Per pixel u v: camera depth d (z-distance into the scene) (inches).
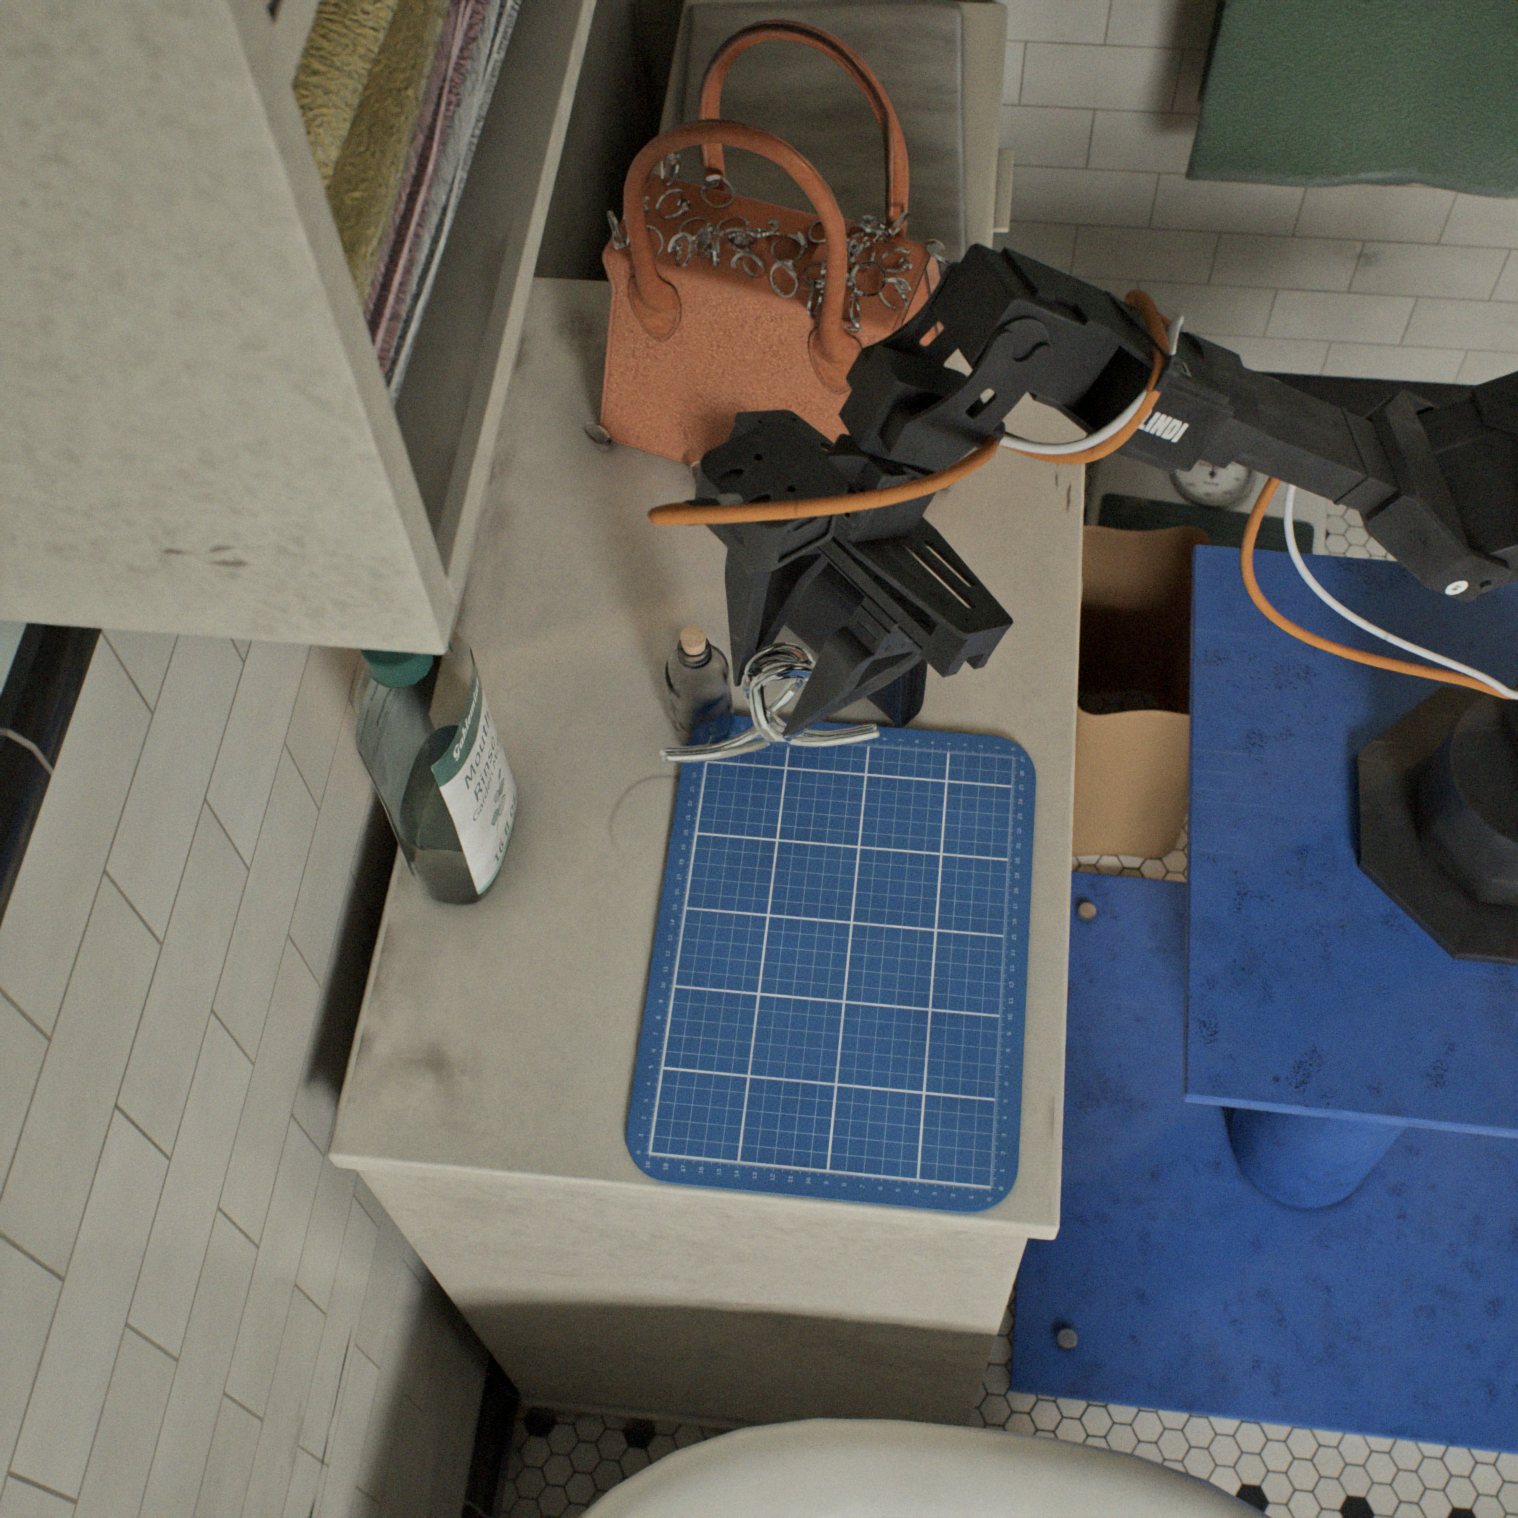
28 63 16.12
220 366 19.36
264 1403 41.93
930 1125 40.85
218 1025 37.28
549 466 50.35
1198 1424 67.70
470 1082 41.81
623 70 71.81
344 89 22.95
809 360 45.20
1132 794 74.31
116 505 21.76
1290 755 50.95
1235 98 67.31
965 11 69.24
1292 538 38.83
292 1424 44.08
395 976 43.14
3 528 22.45
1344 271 80.81
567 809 45.15
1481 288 80.78
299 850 41.33
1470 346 83.85
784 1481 46.40
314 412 19.85
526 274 26.61
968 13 69.18
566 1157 40.89
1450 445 35.82
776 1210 40.81
